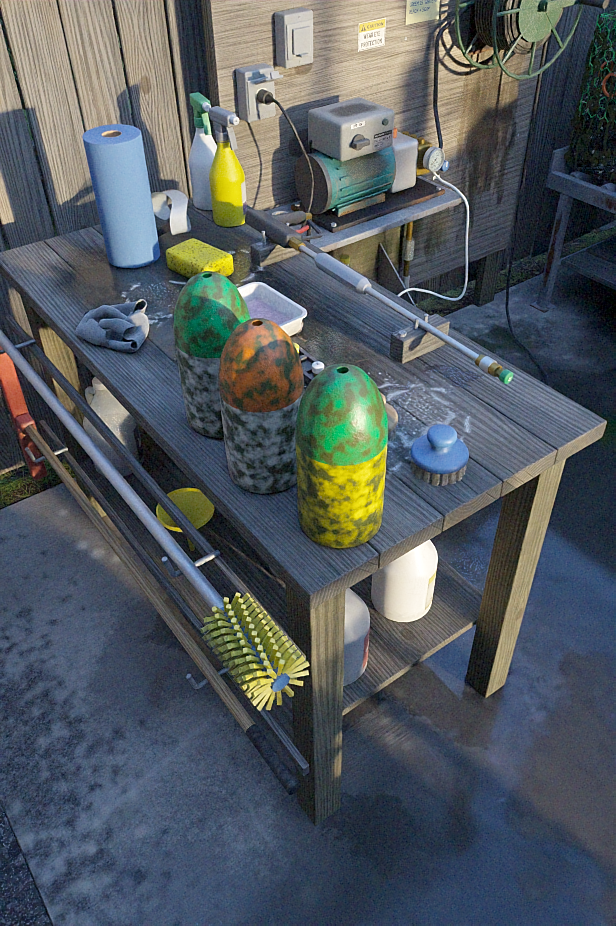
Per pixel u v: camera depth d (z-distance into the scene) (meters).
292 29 2.038
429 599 1.774
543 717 1.874
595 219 3.682
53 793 1.758
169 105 2.154
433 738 1.837
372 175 2.235
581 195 2.908
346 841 1.667
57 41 1.908
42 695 1.944
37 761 1.815
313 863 1.635
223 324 1.204
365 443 1.020
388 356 1.527
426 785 1.754
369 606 1.830
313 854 1.648
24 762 1.814
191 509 1.934
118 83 2.043
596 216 3.672
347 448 1.016
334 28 2.169
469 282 3.471
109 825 1.702
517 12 2.258
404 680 1.954
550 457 1.307
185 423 1.381
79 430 1.562
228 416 1.157
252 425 1.141
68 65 1.950
